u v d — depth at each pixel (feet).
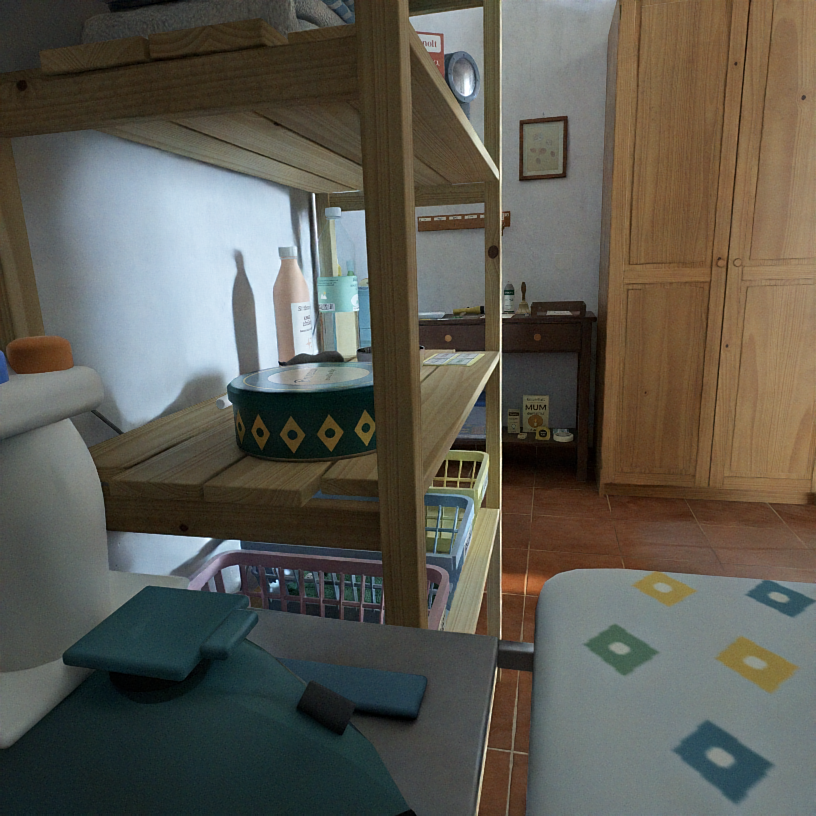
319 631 0.907
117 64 1.613
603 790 0.578
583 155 9.520
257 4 1.728
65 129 1.749
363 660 0.836
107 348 2.492
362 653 0.851
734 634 0.808
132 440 2.388
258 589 3.659
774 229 7.600
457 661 0.826
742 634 0.807
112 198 2.504
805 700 0.684
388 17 1.419
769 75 7.236
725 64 7.324
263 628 0.920
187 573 3.078
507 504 8.836
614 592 0.921
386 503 1.719
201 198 3.137
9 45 2.019
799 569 6.710
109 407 2.510
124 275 2.583
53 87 1.677
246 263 3.612
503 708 4.788
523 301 9.938
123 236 2.573
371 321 1.603
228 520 1.880
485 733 0.703
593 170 9.537
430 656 0.839
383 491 1.713
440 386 3.220
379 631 0.901
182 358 3.002
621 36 7.493
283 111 2.150
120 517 1.978
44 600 0.498
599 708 0.684
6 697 0.471
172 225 2.902
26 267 1.912
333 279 4.199
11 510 0.471
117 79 1.628
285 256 3.478
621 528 7.903
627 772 0.597
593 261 9.852
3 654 0.498
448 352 4.470
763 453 8.254
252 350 3.705
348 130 2.483
